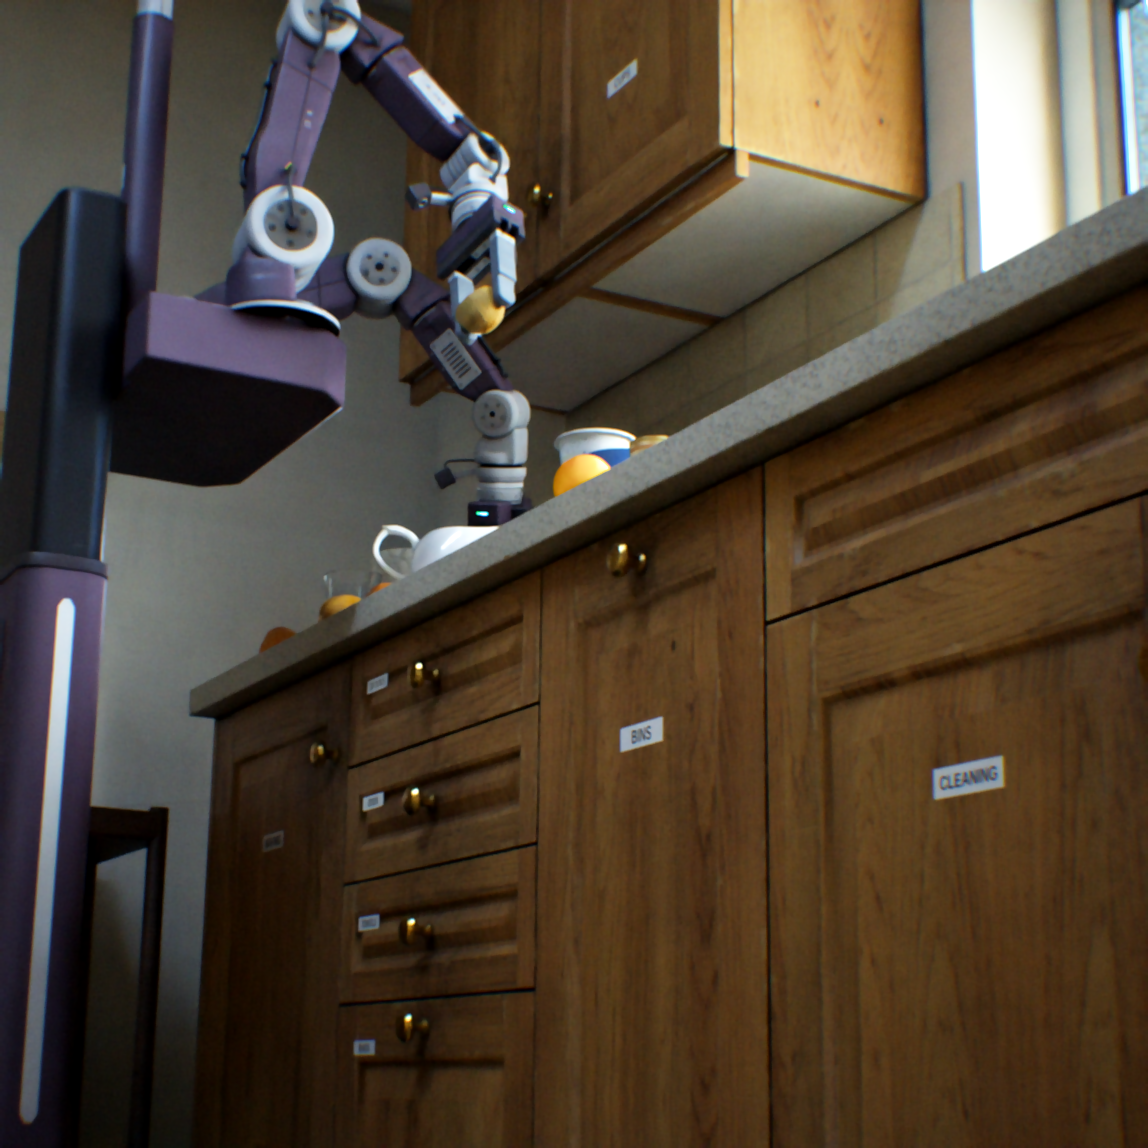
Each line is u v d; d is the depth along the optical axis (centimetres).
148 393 233.2
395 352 384.0
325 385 231.0
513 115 296.8
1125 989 127.1
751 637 170.3
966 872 141.9
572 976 190.8
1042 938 134.2
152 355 222.0
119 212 235.5
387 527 247.5
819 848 157.9
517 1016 199.4
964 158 248.4
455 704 221.9
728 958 167.2
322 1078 242.3
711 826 173.4
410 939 218.3
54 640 219.7
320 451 372.5
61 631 220.2
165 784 346.0
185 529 357.4
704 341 297.8
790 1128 156.5
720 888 169.6
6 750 216.9
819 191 251.6
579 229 271.0
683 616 181.3
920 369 150.8
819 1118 153.3
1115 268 132.0
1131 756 129.6
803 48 249.1
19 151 358.4
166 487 357.5
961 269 244.9
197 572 356.8
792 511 167.4
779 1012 159.7
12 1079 208.0
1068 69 253.3
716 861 172.2
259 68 383.7
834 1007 154.4
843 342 265.4
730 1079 164.7
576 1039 189.2
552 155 281.5
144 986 289.6
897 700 152.3
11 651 220.1
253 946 270.0
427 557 242.9
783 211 257.5
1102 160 246.7
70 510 224.9
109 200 234.9
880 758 152.4
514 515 270.5
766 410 165.5
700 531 180.0
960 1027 140.4
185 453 254.4
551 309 282.2
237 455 254.6
